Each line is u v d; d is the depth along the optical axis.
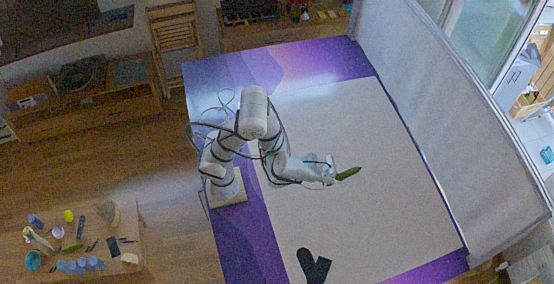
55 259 2.112
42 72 2.938
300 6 2.941
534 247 2.147
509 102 3.266
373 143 2.145
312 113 2.256
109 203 2.285
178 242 2.677
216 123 2.198
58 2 2.247
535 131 3.386
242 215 1.877
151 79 2.930
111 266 2.130
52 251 2.130
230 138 1.345
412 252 1.769
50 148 3.102
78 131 3.222
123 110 3.102
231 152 1.421
